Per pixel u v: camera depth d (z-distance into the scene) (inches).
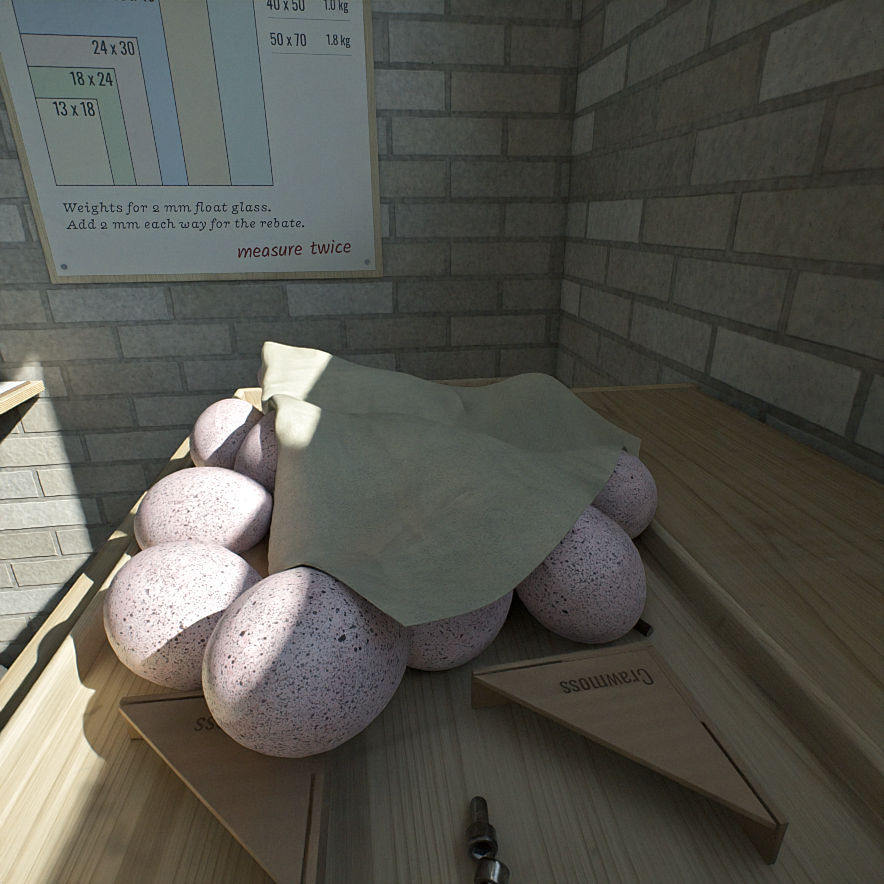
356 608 6.98
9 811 7.56
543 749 8.40
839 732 7.98
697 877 6.77
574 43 41.17
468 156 42.97
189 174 40.48
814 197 20.86
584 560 9.49
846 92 19.25
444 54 40.27
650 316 33.27
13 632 52.55
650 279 33.02
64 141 38.69
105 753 8.38
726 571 13.37
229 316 44.83
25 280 41.83
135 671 8.73
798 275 21.84
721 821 7.39
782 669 9.05
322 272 44.29
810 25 20.59
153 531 11.40
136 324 44.06
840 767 8.00
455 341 48.20
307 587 6.93
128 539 14.83
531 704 8.24
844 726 7.96
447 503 10.94
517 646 10.41
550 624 9.94
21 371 44.15
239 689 6.20
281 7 37.64
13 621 52.12
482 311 47.57
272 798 6.92
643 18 32.11
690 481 17.89
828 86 19.96
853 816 7.44
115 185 40.08
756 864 6.90
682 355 30.15
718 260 26.66
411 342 47.69
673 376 31.16
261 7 37.48
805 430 21.94
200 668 8.50
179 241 42.00
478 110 41.90
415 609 6.98
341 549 10.71
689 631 10.76
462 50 40.33
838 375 20.26
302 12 37.90
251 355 46.20
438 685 9.56
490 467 12.01
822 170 20.43
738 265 25.27
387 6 38.74
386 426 14.14
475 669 8.87
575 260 44.34
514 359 49.56
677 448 20.42
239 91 39.05
